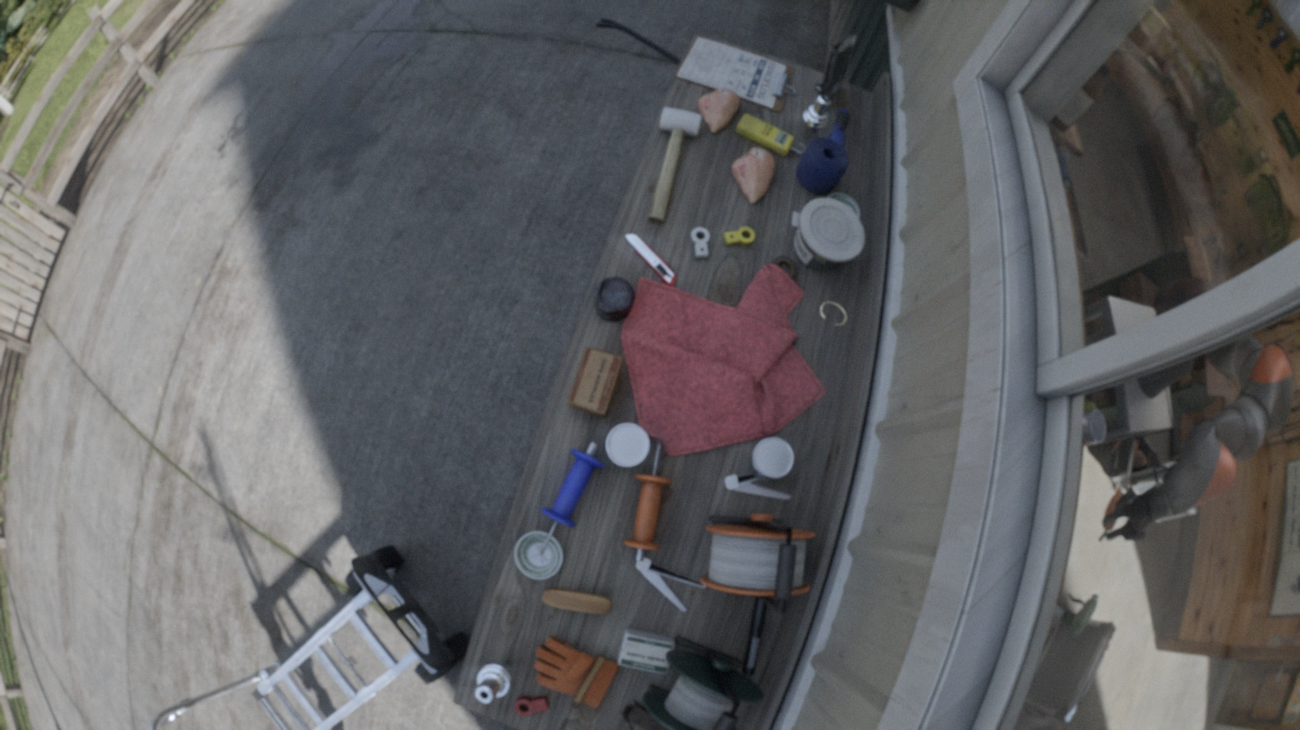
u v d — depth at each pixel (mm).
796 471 938
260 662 1509
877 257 958
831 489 870
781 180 1109
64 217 2011
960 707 384
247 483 1722
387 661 1333
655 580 881
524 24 2389
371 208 2057
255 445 1767
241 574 1613
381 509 1722
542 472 935
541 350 1888
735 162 1091
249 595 1591
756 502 923
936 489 603
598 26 2377
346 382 1847
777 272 1018
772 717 723
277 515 1694
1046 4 406
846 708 580
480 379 1857
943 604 459
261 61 2444
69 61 1306
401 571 1664
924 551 560
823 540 822
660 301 1019
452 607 1636
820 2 2526
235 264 1995
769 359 964
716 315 1011
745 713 811
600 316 1014
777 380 979
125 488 1665
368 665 1554
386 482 1750
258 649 1526
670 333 1002
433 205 2055
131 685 1331
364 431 1798
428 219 2037
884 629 591
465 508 1734
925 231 849
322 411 1814
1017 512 443
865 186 1114
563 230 2020
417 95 2245
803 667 746
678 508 920
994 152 579
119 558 1553
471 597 1649
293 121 2239
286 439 1779
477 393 1843
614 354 995
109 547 1561
